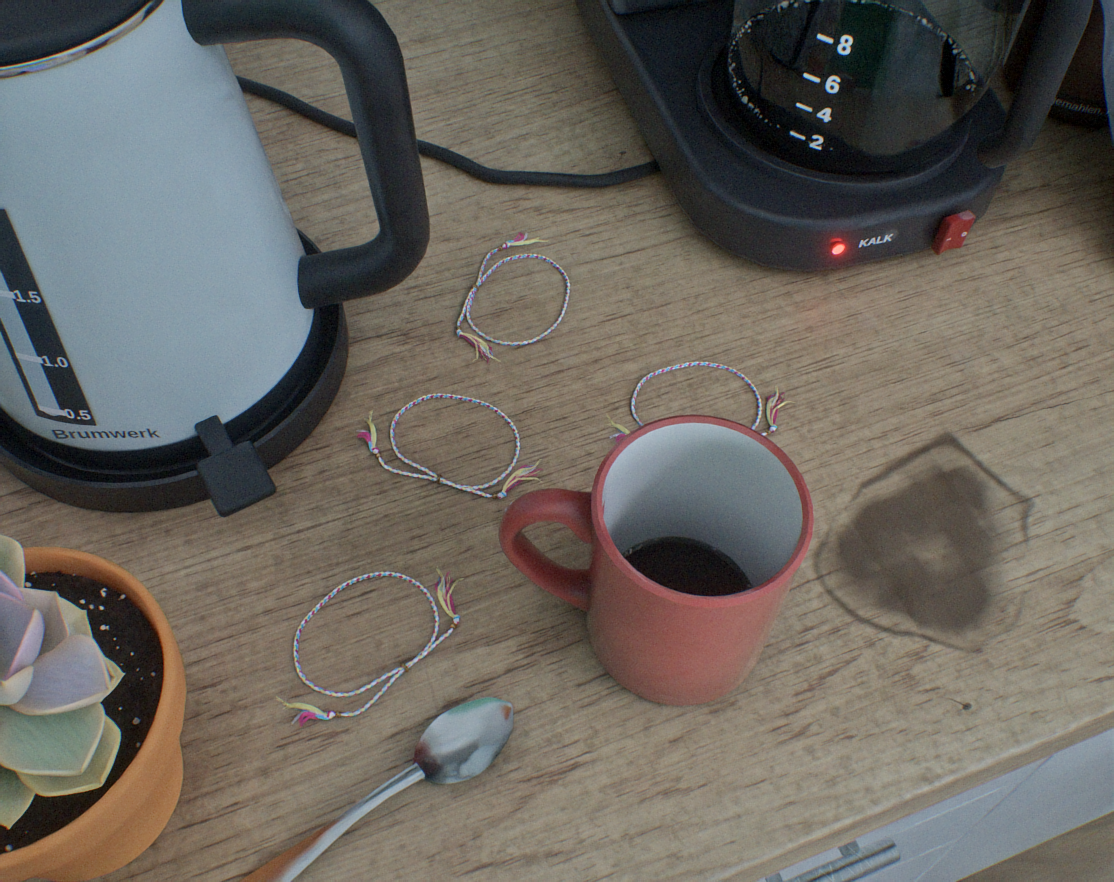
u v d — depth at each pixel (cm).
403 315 57.6
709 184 57.3
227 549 49.7
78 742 33.4
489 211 62.0
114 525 50.3
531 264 59.7
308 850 41.7
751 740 45.1
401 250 48.6
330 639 47.3
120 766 35.6
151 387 46.2
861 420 54.2
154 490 49.3
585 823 43.1
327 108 66.7
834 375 55.7
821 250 57.2
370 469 52.2
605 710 45.7
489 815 43.3
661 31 64.3
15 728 34.3
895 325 57.7
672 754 44.7
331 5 39.2
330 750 44.6
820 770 44.4
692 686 43.8
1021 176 64.2
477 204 62.3
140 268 42.1
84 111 37.2
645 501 45.9
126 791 34.8
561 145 65.1
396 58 41.5
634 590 38.9
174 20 38.7
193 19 39.2
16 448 50.2
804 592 48.9
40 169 38.0
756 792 43.9
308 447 52.9
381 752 44.6
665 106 60.6
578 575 46.4
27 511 50.7
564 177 62.4
